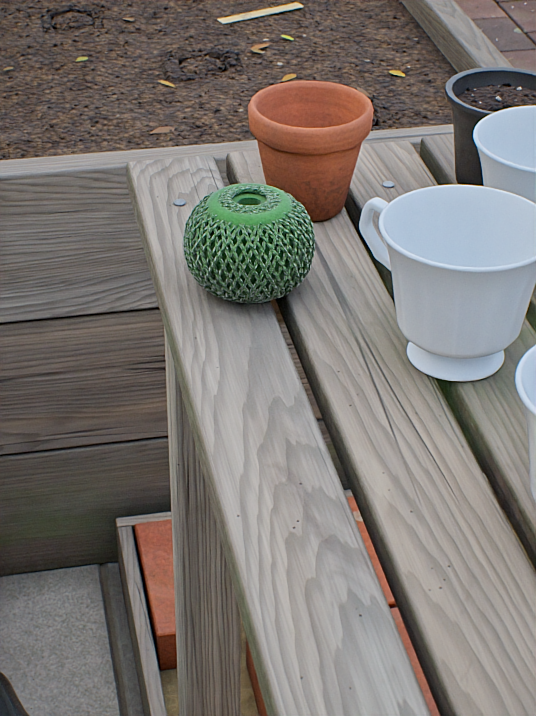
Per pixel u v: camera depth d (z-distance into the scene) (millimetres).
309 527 657
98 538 1797
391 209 747
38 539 1778
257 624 605
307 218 808
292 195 884
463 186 766
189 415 750
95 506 1768
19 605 1759
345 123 905
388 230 738
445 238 774
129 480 1756
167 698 1588
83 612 1749
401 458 701
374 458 700
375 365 768
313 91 907
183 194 930
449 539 651
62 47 1886
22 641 1708
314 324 801
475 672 583
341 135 853
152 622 1636
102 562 1820
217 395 744
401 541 650
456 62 1850
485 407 737
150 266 873
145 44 1902
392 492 679
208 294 827
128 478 1754
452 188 766
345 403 738
